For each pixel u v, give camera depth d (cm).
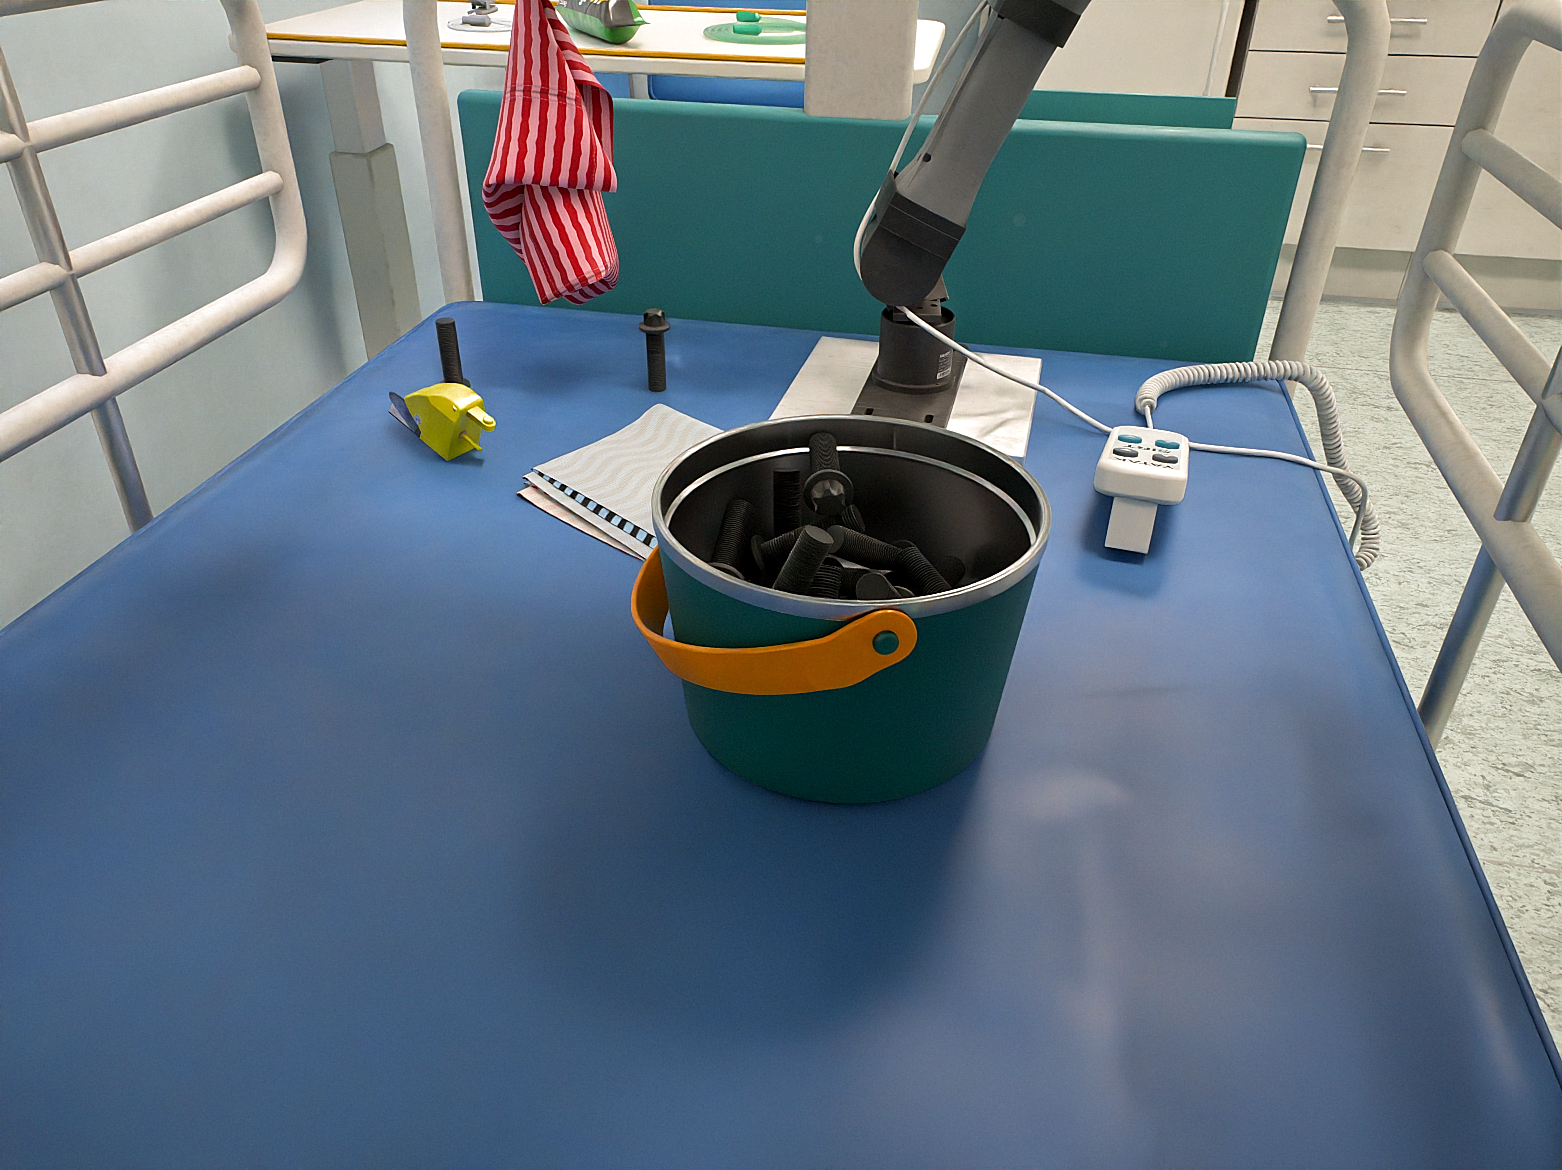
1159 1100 45.0
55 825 56.8
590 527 81.4
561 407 98.6
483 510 83.4
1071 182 108.0
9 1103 44.5
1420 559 192.2
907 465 66.9
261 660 68.1
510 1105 44.7
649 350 99.6
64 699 64.9
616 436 90.7
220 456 154.2
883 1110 44.6
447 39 137.2
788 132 110.8
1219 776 60.7
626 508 81.8
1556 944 125.5
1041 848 56.3
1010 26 81.7
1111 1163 42.8
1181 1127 44.1
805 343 112.3
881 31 104.9
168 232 85.6
